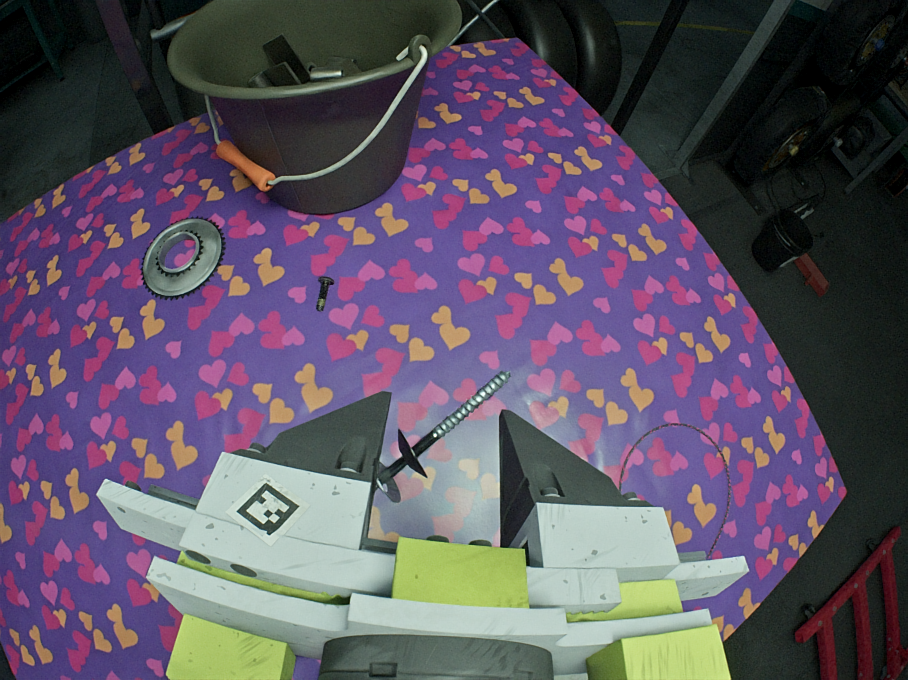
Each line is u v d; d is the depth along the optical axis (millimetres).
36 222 484
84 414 392
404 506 409
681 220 612
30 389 387
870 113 2243
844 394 1511
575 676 335
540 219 573
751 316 556
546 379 481
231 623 81
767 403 501
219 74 419
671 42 2579
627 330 519
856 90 2149
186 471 391
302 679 320
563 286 533
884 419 1487
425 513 409
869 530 1242
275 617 73
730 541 420
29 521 322
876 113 2714
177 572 74
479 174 593
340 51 530
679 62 2443
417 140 609
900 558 1181
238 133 395
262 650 82
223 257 496
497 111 658
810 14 1066
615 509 113
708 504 438
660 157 1923
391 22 476
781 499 446
